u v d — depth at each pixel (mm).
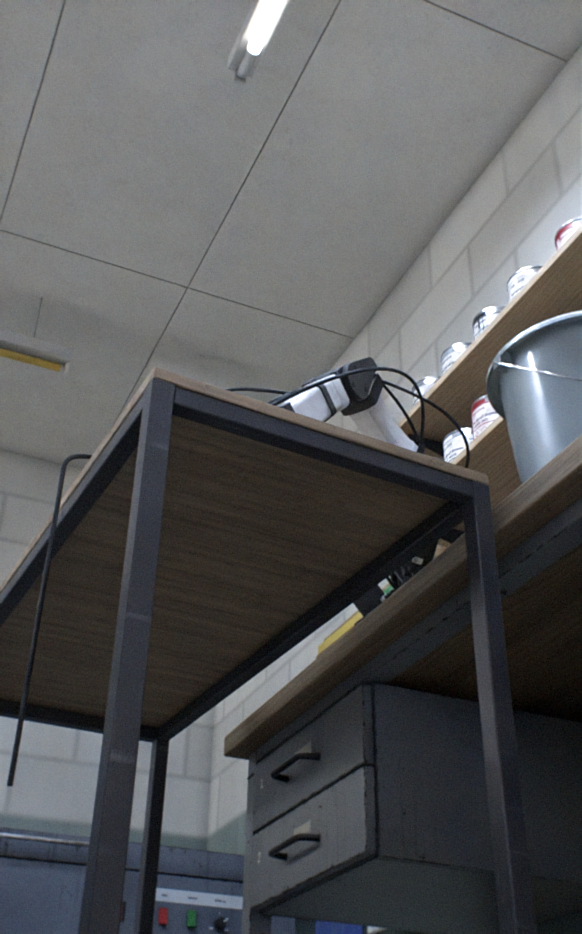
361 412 1799
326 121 2942
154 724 2104
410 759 1641
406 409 3163
